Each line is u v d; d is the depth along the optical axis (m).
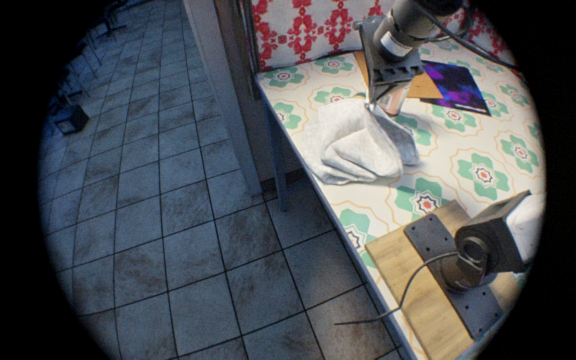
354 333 1.000
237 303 1.097
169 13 3.904
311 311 1.067
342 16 0.656
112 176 1.602
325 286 1.132
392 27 0.235
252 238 1.293
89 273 1.177
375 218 0.397
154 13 4.051
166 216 1.392
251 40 0.578
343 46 0.748
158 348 0.970
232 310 1.078
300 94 0.616
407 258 0.339
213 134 1.807
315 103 0.590
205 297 1.115
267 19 0.577
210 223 1.357
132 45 3.091
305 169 0.535
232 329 1.028
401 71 0.289
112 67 2.703
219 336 1.010
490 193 0.415
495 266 0.211
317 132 0.514
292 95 0.614
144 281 1.161
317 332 1.012
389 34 0.245
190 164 1.633
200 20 0.614
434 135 0.511
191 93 2.167
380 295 0.333
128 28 3.669
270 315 1.062
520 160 0.461
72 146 1.832
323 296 1.104
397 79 0.288
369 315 1.042
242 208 1.409
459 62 0.722
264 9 0.554
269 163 1.277
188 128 1.864
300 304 1.087
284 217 1.363
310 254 1.229
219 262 1.219
